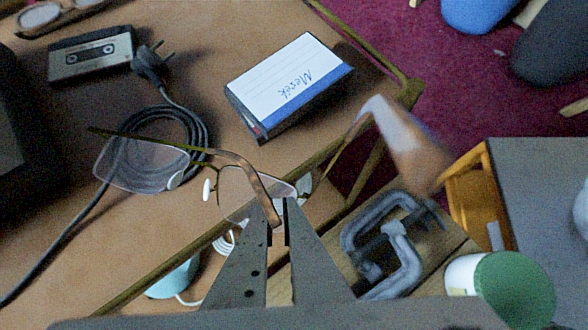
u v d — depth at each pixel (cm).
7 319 21.1
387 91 27.9
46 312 21.2
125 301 20.1
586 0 84.0
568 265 48.0
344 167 99.7
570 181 53.8
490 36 121.1
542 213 51.7
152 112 27.6
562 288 46.6
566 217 51.2
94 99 29.0
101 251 22.8
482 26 114.0
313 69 25.3
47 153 24.4
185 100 28.5
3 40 33.1
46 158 23.8
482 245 66.6
